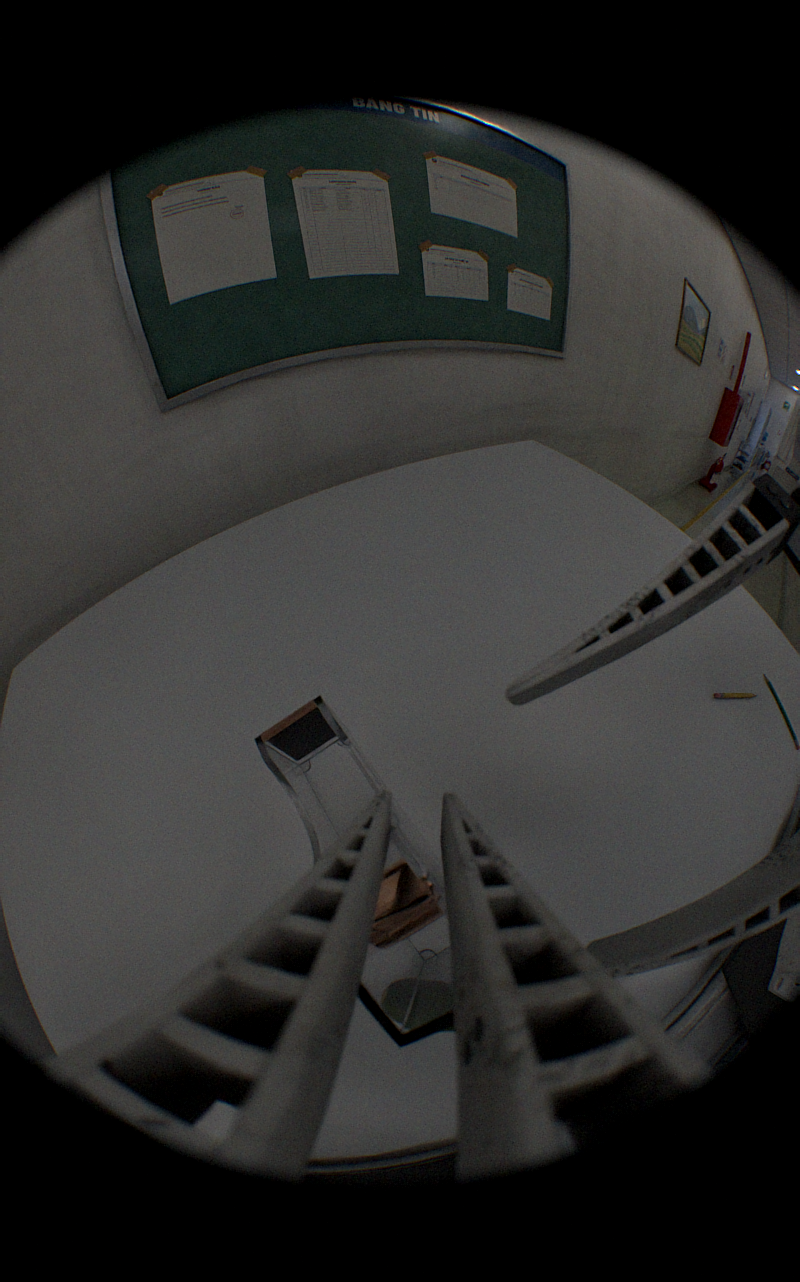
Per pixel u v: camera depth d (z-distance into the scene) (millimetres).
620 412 1003
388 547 494
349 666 372
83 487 418
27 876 189
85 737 334
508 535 494
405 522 533
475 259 367
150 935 188
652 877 189
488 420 807
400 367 581
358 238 280
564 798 260
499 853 51
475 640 378
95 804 276
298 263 297
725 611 363
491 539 490
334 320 432
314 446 655
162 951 179
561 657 77
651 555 452
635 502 565
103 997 113
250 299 327
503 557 462
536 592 415
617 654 78
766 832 154
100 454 399
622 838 223
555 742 295
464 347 573
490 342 582
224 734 332
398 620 406
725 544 54
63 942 146
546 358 678
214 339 362
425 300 448
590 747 285
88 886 209
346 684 359
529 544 478
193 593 481
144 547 601
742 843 165
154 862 242
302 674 371
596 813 244
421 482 620
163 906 212
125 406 365
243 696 360
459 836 61
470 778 286
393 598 429
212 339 360
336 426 641
